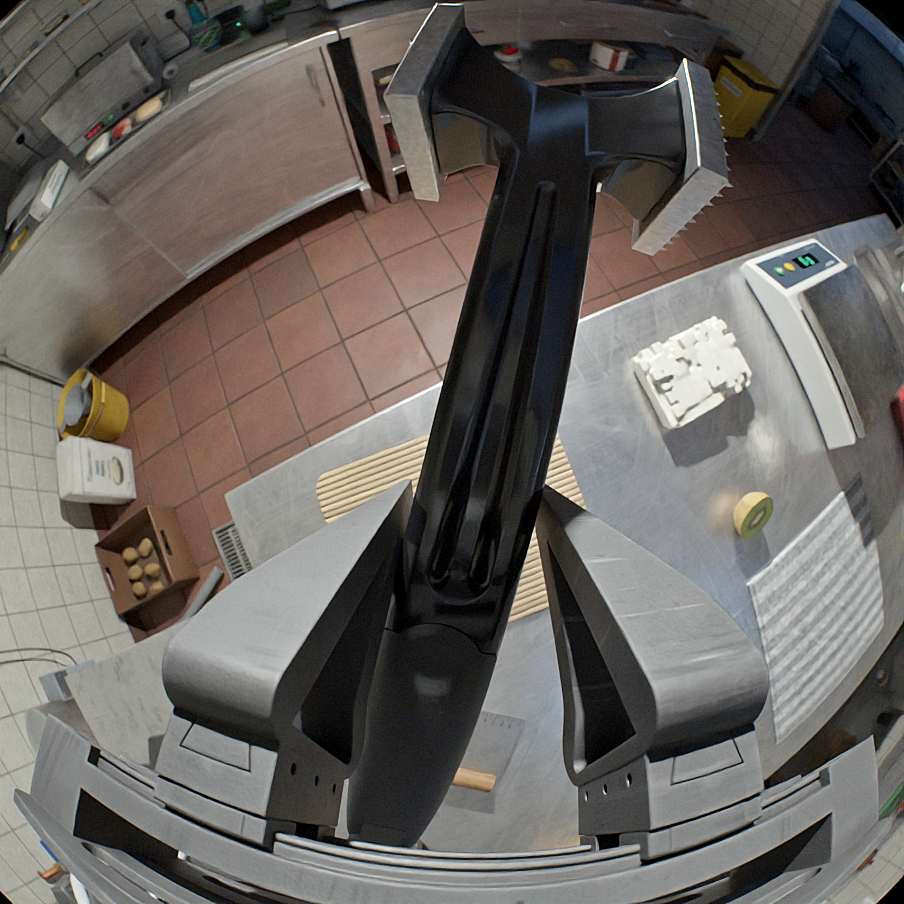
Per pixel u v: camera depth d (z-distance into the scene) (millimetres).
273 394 1415
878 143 1344
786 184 1469
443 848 380
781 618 394
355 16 615
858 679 361
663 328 456
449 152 102
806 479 420
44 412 1153
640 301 461
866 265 456
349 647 83
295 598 61
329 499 445
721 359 413
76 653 889
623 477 436
